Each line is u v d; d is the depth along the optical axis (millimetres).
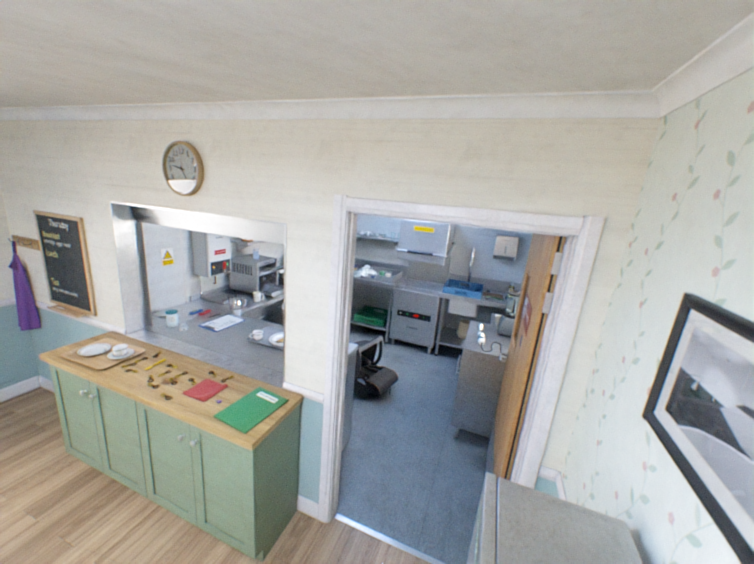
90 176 2326
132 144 2104
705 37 739
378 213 1574
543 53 879
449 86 1196
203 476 1857
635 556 719
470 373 2826
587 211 1267
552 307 1430
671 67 901
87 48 1111
